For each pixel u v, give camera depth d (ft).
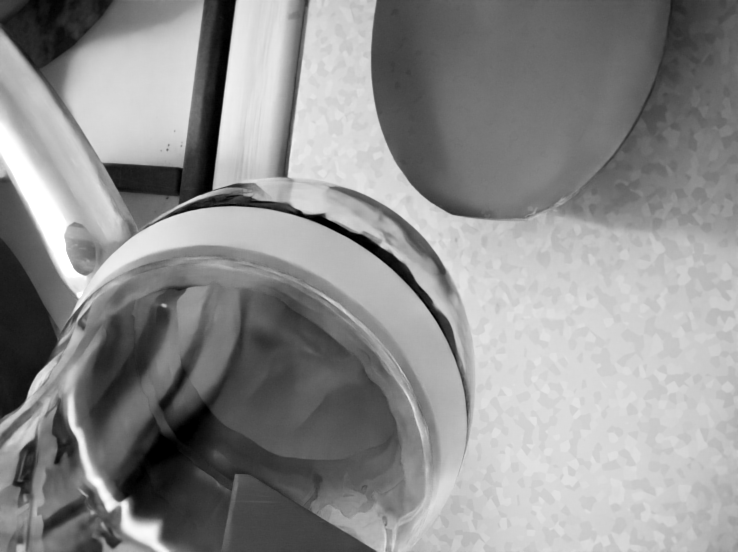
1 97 0.965
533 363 1.048
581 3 0.978
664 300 0.976
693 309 0.961
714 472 0.955
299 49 1.251
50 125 0.928
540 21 1.008
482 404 1.079
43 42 1.482
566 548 1.034
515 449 1.061
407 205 1.117
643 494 0.992
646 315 0.986
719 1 0.933
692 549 0.967
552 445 1.040
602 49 0.959
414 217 1.113
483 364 1.077
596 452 1.016
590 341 1.016
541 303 1.042
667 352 0.976
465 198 1.035
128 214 0.875
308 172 1.181
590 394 1.018
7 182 1.504
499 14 1.036
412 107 1.076
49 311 1.493
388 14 1.083
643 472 0.991
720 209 0.944
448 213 1.092
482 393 1.079
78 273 0.875
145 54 1.389
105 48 1.427
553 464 1.040
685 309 0.965
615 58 0.947
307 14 1.256
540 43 1.007
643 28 0.916
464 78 1.058
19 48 0.985
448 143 1.059
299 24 1.240
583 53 0.976
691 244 0.960
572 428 1.028
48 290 1.493
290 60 1.240
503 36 1.033
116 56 1.416
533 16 1.013
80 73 1.452
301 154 1.185
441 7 1.070
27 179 0.934
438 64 1.071
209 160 1.304
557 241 1.031
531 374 1.050
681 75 0.957
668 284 0.973
